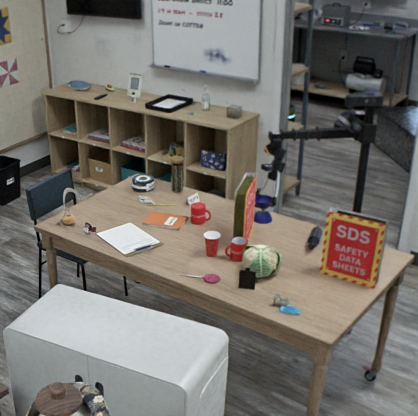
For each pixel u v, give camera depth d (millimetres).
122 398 2492
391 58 6916
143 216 3674
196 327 2555
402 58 6822
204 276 3067
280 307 2802
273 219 3481
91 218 3723
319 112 7118
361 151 3301
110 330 2605
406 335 3717
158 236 3459
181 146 5151
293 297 2854
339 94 7097
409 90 6916
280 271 3043
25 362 2741
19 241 5256
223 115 4802
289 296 2864
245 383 3557
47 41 5987
